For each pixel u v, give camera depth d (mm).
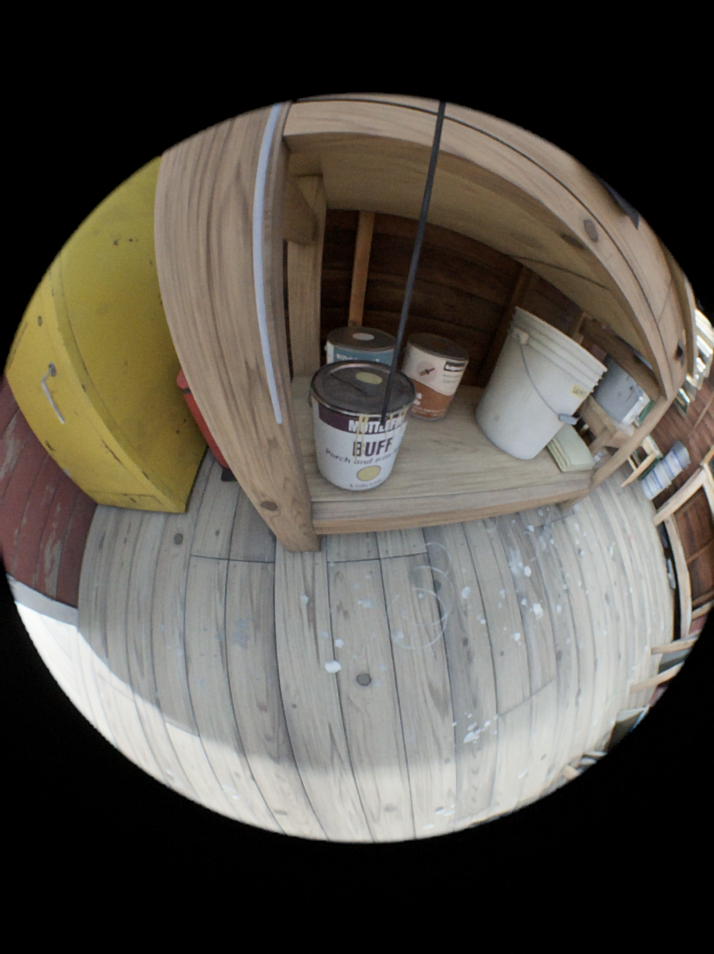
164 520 515
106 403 210
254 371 146
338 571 526
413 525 455
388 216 341
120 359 221
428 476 465
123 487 379
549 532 643
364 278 464
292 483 275
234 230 57
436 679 356
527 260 273
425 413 567
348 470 369
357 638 424
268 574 494
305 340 569
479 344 733
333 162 62
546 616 440
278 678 329
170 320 90
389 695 329
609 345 359
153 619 318
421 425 566
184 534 506
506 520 663
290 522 377
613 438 563
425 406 549
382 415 148
